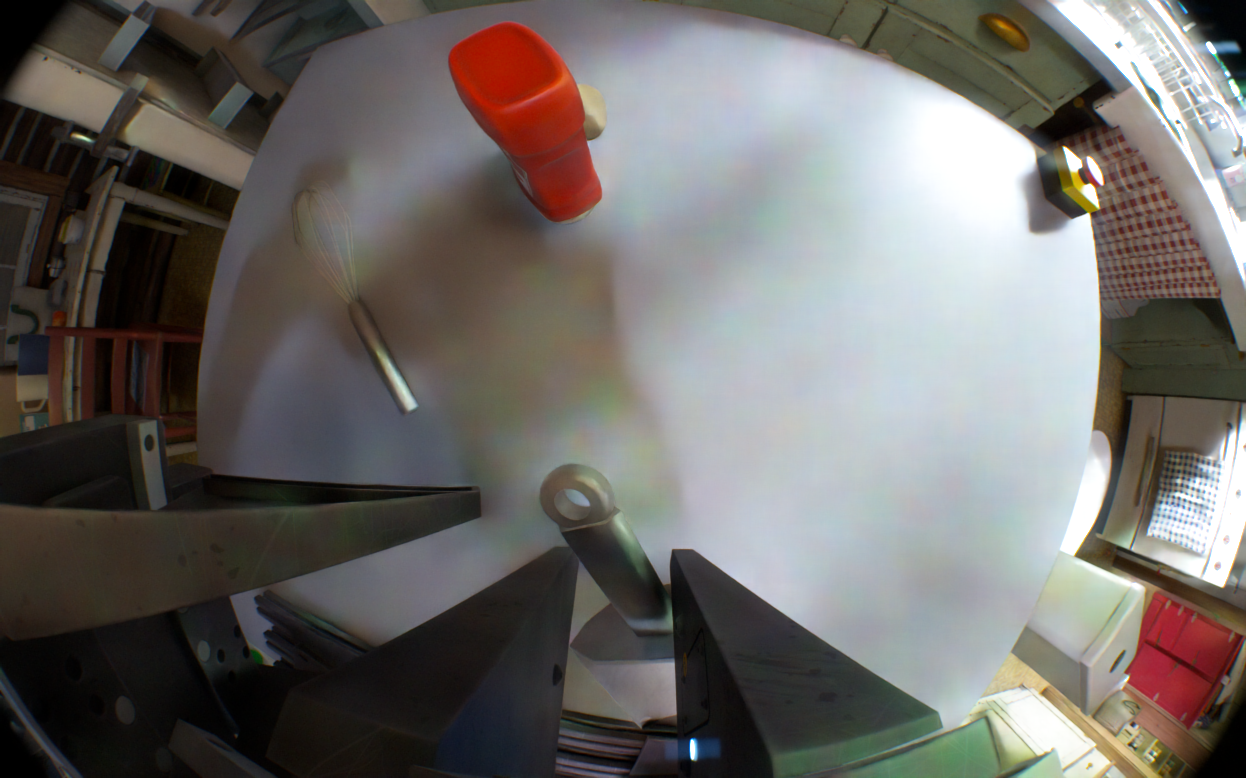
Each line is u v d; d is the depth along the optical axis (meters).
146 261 0.995
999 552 0.280
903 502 0.286
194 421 0.976
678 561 0.100
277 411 0.320
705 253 0.286
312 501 0.066
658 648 0.106
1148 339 0.578
